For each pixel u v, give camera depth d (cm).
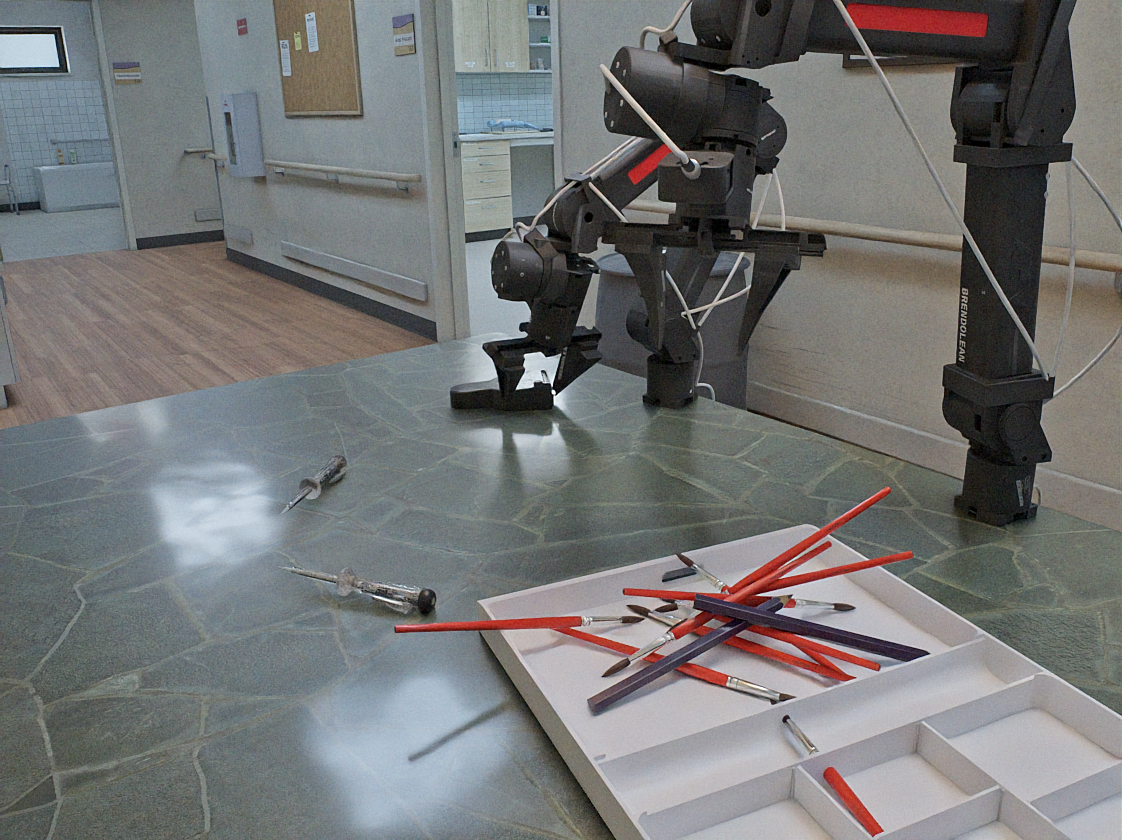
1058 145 75.0
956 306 247.1
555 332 113.9
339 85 529.1
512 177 906.4
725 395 280.8
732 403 284.0
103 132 1261.9
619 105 67.8
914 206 251.2
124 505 95.3
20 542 87.6
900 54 71.3
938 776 54.2
